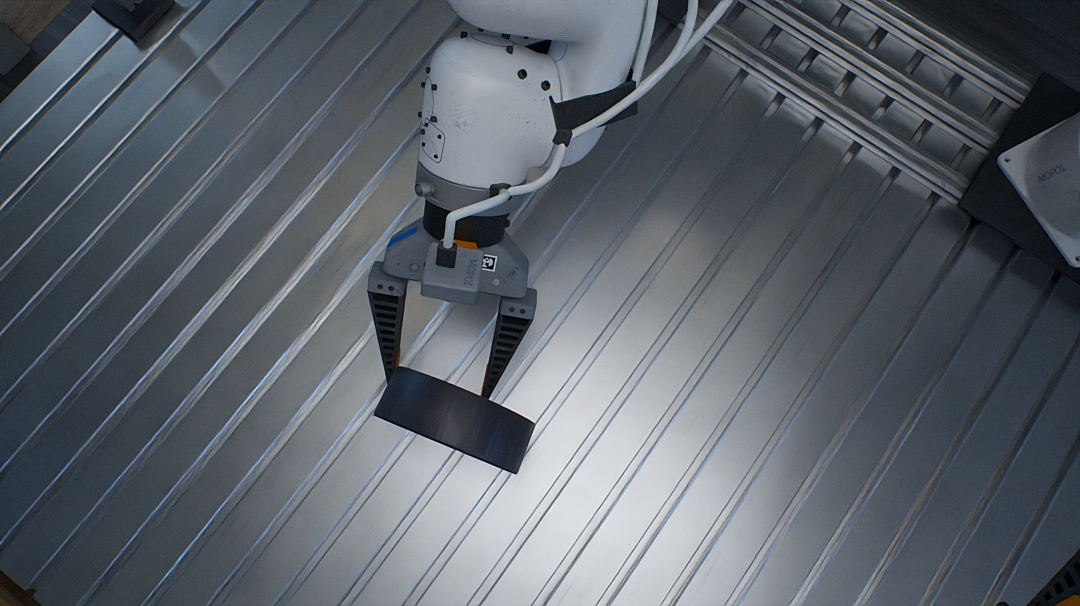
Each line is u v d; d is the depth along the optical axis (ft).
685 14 2.405
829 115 2.376
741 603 2.067
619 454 2.156
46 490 2.122
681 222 2.319
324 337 2.226
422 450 2.154
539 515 2.154
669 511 2.149
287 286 2.289
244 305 2.246
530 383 2.200
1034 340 2.244
